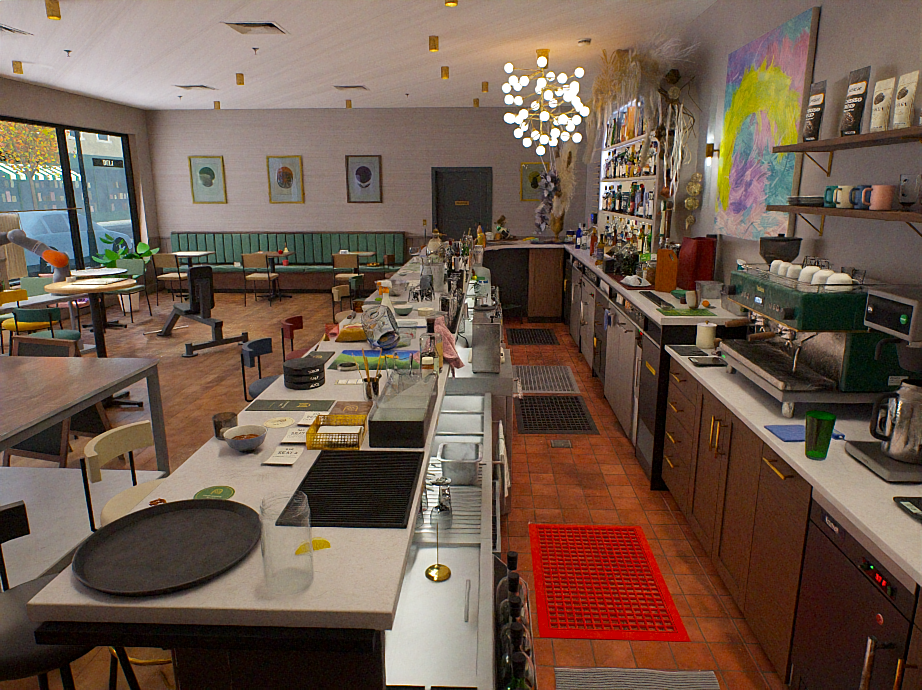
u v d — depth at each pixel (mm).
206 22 5313
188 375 6307
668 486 3667
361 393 2305
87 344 6949
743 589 2583
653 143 5526
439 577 1741
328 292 11215
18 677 1459
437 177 11246
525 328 8357
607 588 2924
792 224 3491
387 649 1503
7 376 3192
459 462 2238
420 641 1508
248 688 1166
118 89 8853
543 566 3087
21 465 4261
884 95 2532
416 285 4865
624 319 4736
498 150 11023
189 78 7994
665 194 5172
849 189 2712
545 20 5286
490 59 6878
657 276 4537
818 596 2001
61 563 2780
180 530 1374
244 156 11221
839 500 1821
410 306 3750
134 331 8272
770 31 3721
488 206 11239
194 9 4927
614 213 7071
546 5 4852
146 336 7987
